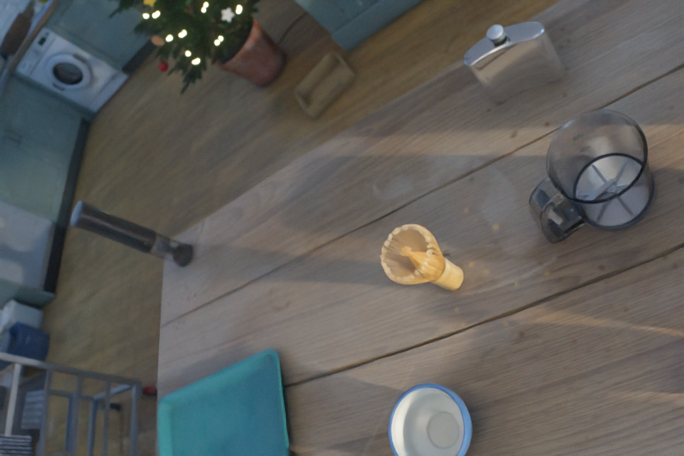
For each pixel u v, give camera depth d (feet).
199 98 9.894
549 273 1.605
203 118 9.439
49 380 5.908
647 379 1.299
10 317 11.010
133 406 6.697
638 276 1.415
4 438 4.908
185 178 9.040
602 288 1.475
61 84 13.144
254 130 8.072
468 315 1.742
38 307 11.957
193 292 2.877
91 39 12.213
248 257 2.653
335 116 6.860
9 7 12.725
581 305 1.500
